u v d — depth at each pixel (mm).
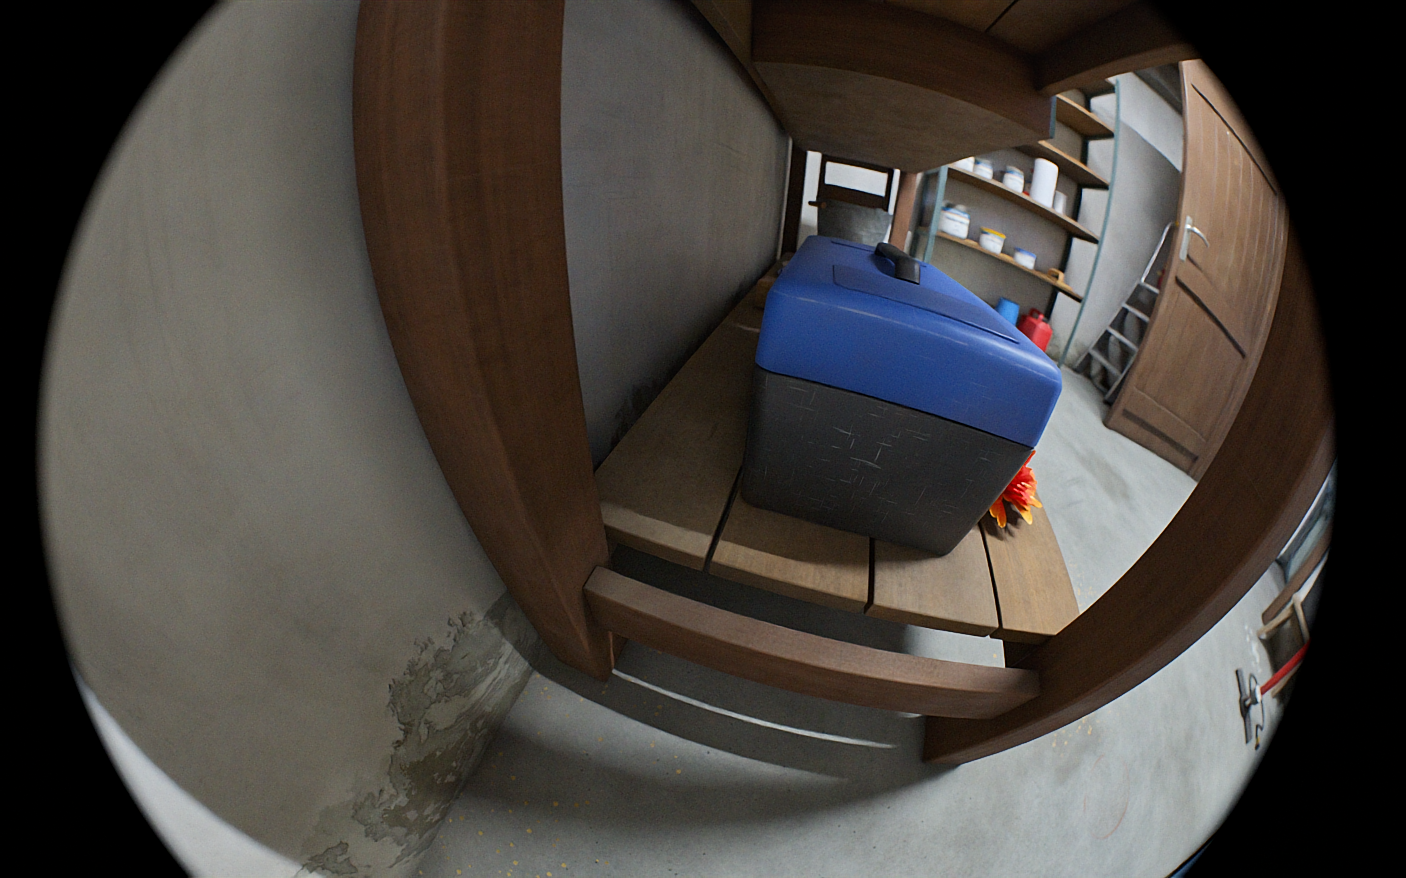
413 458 183
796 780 282
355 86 54
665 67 271
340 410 129
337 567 136
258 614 84
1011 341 159
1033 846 125
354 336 127
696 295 604
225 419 69
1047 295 1349
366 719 145
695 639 244
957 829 192
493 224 106
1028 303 1442
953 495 218
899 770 272
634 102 258
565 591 234
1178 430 666
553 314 157
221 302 54
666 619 242
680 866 210
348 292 116
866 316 177
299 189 68
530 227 124
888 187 1168
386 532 170
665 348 535
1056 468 698
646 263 402
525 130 97
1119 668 96
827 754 302
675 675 383
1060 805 151
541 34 74
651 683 374
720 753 311
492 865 179
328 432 125
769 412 235
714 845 229
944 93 263
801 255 271
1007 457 183
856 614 442
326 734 110
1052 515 567
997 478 194
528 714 329
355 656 145
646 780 285
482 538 220
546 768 283
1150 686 201
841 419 218
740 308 701
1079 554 476
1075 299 1104
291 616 104
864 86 340
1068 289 1064
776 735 325
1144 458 777
